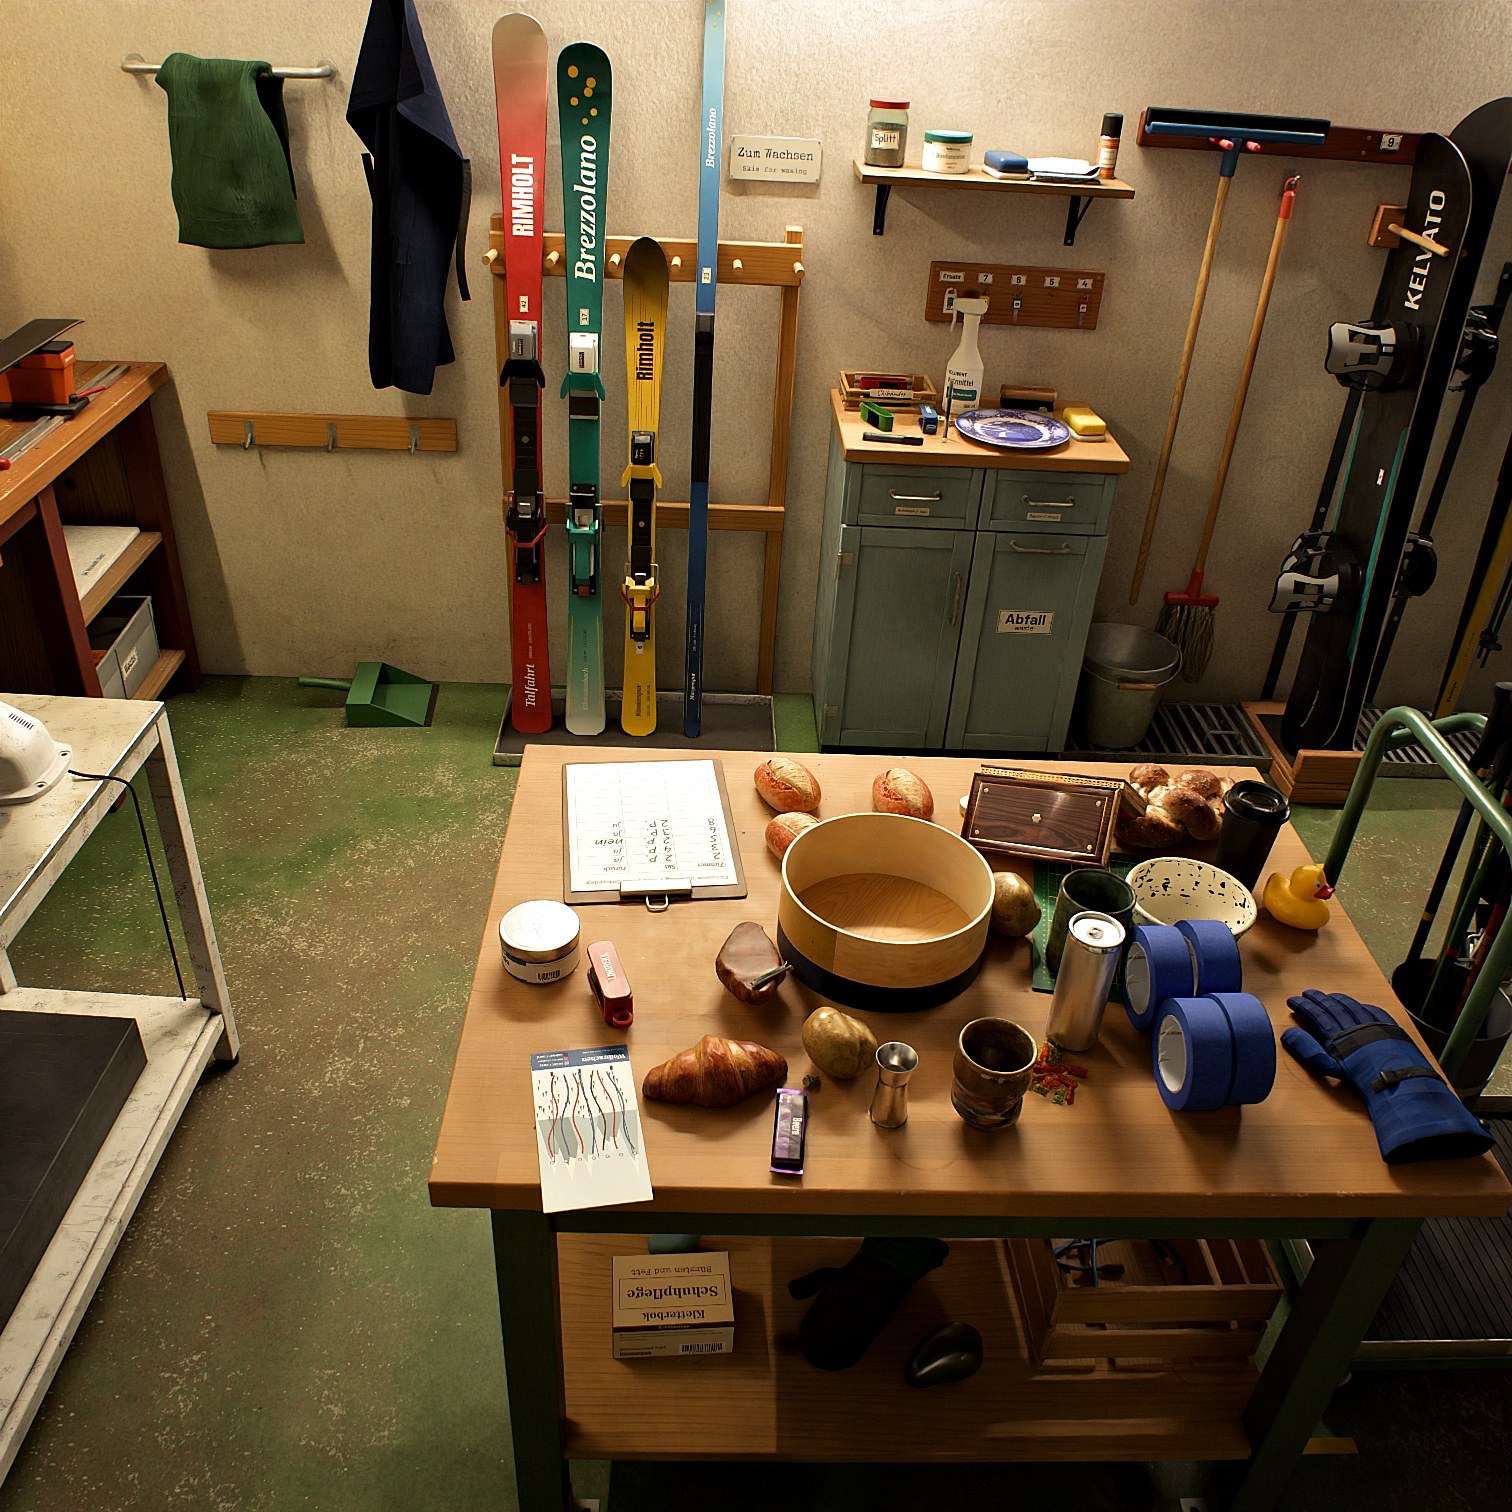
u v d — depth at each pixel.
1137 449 3.277
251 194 2.795
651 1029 1.461
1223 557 3.441
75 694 2.846
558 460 3.262
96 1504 1.714
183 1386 1.863
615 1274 1.763
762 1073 1.379
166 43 2.739
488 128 2.849
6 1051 2.051
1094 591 3.039
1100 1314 1.687
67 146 2.842
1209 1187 1.311
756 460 3.273
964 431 2.889
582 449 3.080
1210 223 2.986
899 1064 1.353
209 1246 2.062
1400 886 3.023
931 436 2.918
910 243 3.000
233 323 3.061
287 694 3.495
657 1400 1.687
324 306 3.046
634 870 1.693
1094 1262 1.868
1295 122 2.778
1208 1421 1.696
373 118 2.800
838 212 2.960
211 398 3.156
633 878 1.679
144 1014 2.276
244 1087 2.344
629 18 2.739
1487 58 2.803
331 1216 2.124
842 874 1.695
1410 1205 1.322
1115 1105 1.399
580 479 3.108
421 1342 1.945
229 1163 2.201
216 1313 1.964
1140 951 1.512
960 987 1.527
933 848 1.654
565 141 2.826
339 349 3.101
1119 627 3.449
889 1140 1.344
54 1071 2.023
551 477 3.286
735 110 2.841
